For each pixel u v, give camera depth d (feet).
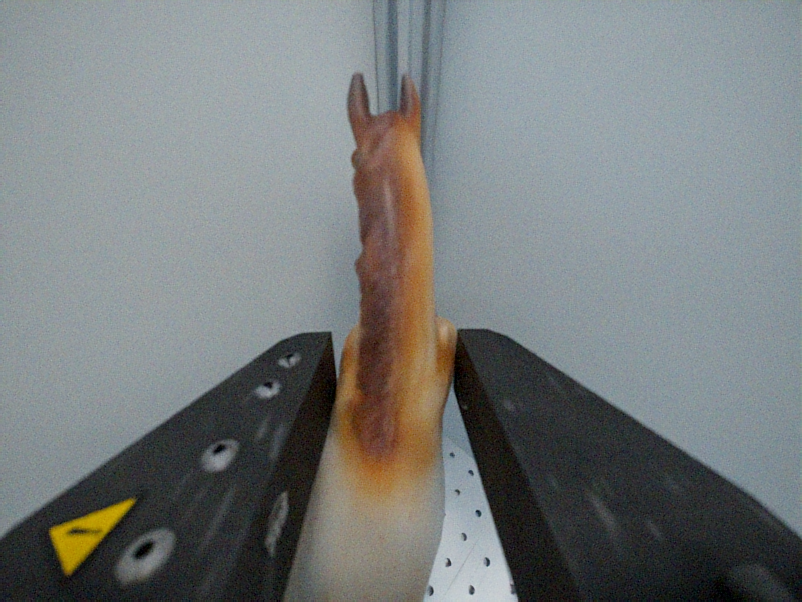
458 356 0.311
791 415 0.329
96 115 0.239
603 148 0.321
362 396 0.230
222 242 0.365
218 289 0.392
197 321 0.393
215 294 0.392
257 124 0.327
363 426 0.235
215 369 0.454
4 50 0.196
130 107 0.251
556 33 0.298
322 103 0.368
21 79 0.206
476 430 0.246
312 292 0.525
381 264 0.197
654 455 0.166
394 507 0.244
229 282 0.398
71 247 0.268
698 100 0.257
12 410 0.296
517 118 0.365
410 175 0.209
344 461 0.254
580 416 0.194
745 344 0.324
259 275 0.427
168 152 0.284
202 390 0.456
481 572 0.842
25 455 0.325
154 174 0.285
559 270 0.432
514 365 0.249
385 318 0.205
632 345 0.415
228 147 0.318
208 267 0.368
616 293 0.392
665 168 0.294
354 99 0.225
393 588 0.229
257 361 0.258
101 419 0.366
